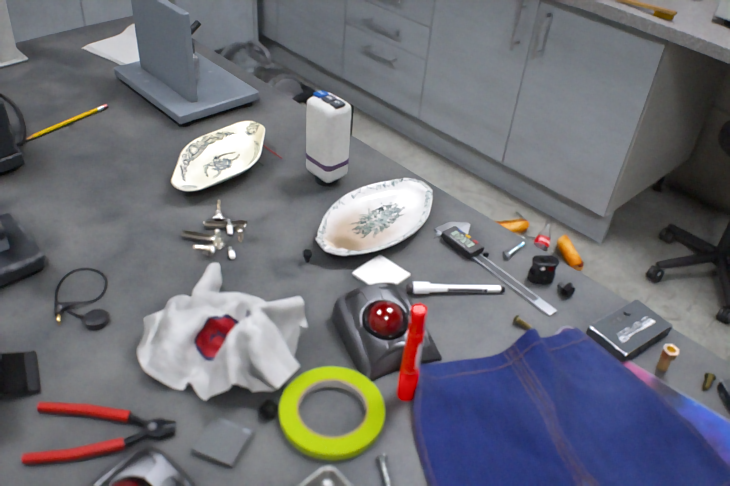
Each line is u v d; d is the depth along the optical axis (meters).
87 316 0.827
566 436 0.731
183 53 1.195
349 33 2.919
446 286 0.909
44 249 0.937
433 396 0.764
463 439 0.725
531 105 2.348
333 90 3.266
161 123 1.240
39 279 0.888
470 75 2.501
